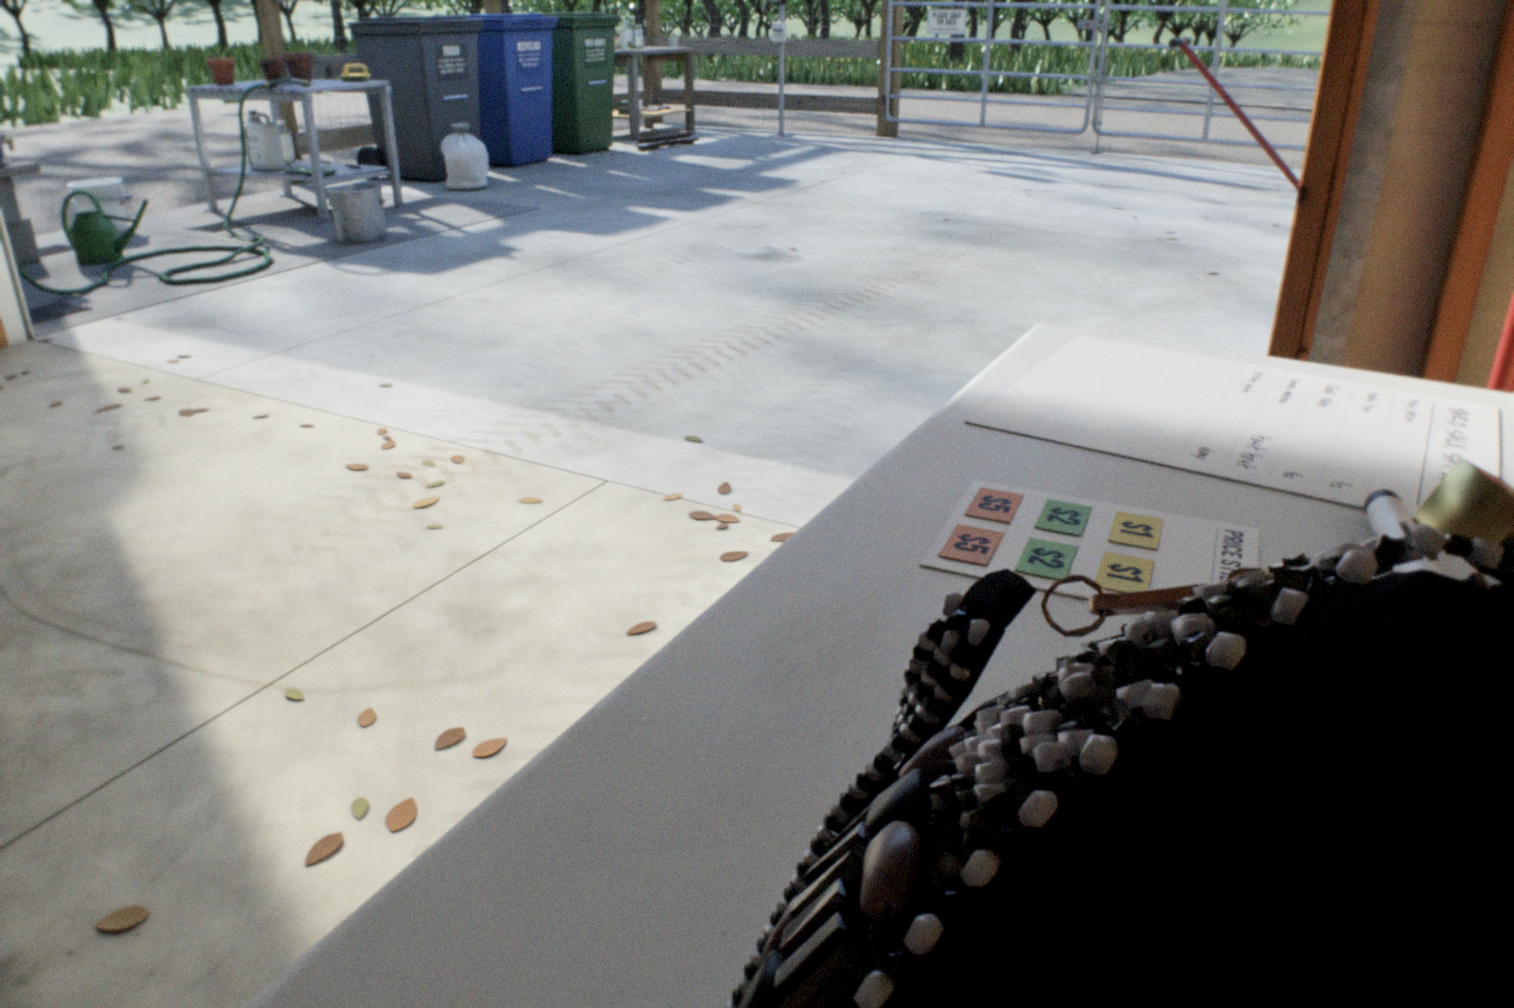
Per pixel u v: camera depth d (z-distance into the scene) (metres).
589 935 0.282
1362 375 0.714
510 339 3.350
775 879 0.301
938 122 8.172
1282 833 0.174
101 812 1.376
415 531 2.134
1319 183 1.330
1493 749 0.146
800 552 0.480
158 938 1.187
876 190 6.027
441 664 1.704
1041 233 4.920
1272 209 5.615
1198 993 0.184
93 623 1.807
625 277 4.102
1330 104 1.291
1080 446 0.593
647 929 0.284
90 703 1.596
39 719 1.557
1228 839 0.176
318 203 5.107
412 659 1.717
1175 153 7.773
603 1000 0.263
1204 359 0.739
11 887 1.249
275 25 6.052
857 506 0.524
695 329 3.447
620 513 2.210
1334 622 0.101
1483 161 1.232
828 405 2.800
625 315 3.603
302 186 6.271
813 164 7.003
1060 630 0.153
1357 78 1.265
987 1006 0.174
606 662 1.712
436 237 4.835
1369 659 0.135
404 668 1.693
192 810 1.384
